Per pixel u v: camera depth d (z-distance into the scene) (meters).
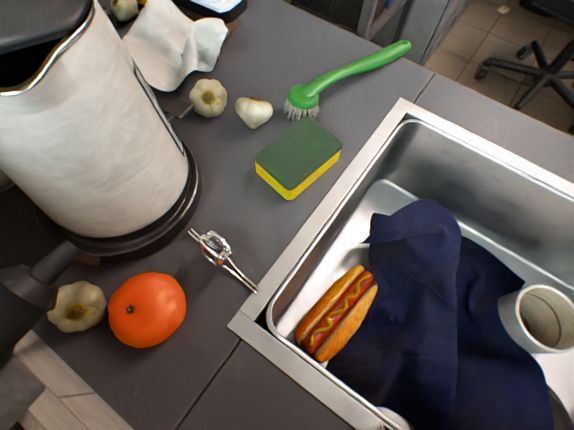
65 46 0.190
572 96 1.550
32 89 0.177
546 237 0.466
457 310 0.488
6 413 0.171
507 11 2.010
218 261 0.312
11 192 0.386
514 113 0.462
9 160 0.230
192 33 0.432
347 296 0.447
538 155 0.430
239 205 0.386
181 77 0.436
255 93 0.465
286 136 0.393
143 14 0.457
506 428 0.363
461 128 0.444
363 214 0.556
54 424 0.216
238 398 0.299
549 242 0.470
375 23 1.199
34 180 0.248
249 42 0.512
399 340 0.436
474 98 0.472
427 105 0.464
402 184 0.569
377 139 0.432
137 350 0.315
